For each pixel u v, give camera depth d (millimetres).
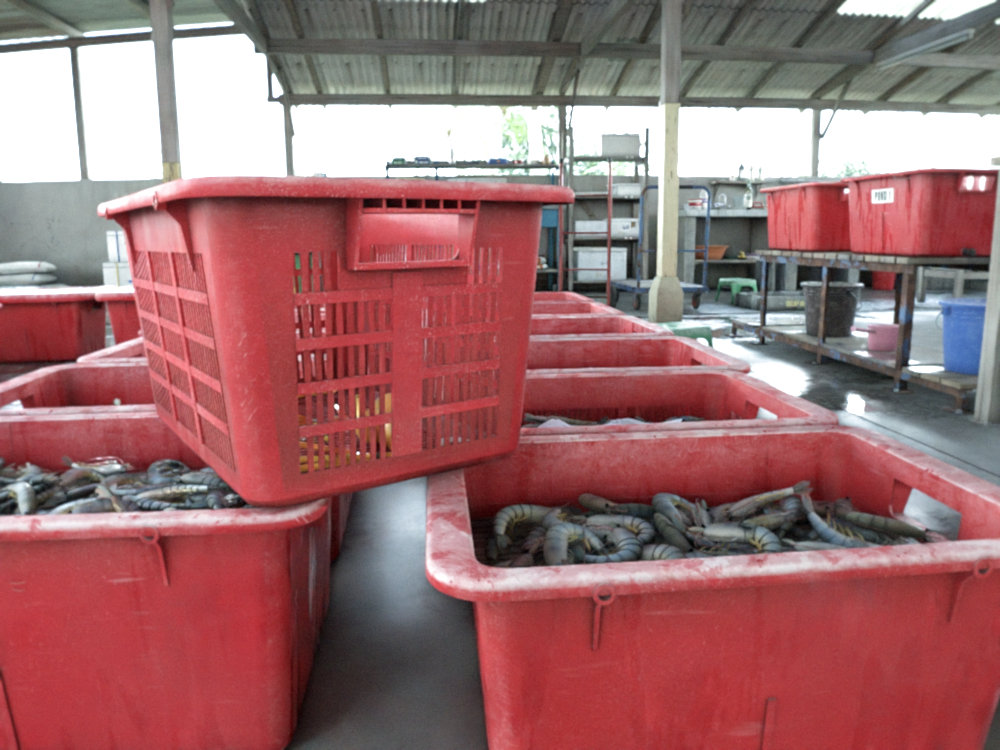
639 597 624
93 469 1084
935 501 1618
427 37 6465
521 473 984
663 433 1006
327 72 7046
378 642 1082
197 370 791
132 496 955
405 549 1407
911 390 2768
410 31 6359
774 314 5411
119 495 961
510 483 984
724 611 637
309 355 709
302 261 685
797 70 7309
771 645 651
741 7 6139
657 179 7711
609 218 5599
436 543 653
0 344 3546
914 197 2652
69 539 733
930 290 7619
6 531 699
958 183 2579
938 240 2636
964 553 621
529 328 867
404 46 6312
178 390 902
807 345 3435
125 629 765
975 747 709
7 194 7113
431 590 1243
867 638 660
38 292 3666
